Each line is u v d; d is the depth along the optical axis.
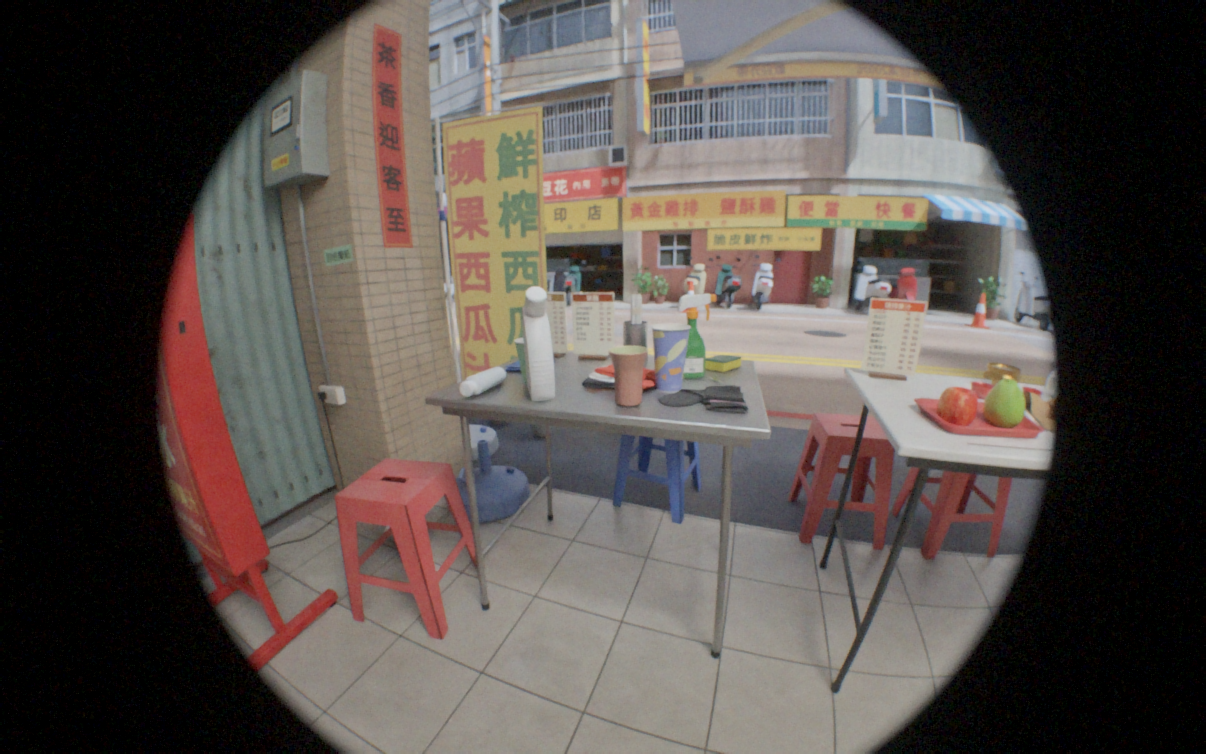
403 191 1.475
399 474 1.141
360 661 0.978
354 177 1.264
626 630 1.116
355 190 1.277
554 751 0.785
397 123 1.392
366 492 1.041
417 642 1.058
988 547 1.245
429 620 1.062
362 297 1.366
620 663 1.010
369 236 1.360
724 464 0.850
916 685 0.841
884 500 1.346
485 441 1.697
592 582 1.305
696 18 1.919
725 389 0.909
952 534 1.414
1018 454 0.576
